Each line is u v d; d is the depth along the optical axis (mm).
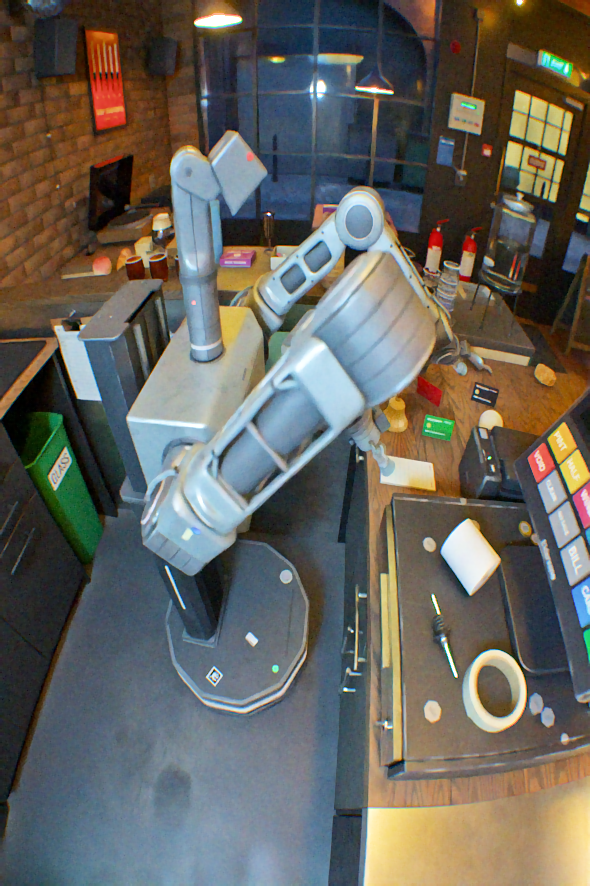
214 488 389
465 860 351
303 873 865
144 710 1205
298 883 842
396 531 611
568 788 383
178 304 1105
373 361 283
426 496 659
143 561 1640
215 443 377
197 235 487
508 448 703
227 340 650
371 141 2733
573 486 408
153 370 593
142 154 2449
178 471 434
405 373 282
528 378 1130
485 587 533
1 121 1091
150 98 2366
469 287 1504
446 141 2607
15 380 1000
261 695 1057
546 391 1085
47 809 888
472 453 752
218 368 591
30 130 1292
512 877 317
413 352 277
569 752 358
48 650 1183
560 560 394
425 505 646
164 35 2283
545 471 464
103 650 1343
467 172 2725
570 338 2897
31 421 1387
